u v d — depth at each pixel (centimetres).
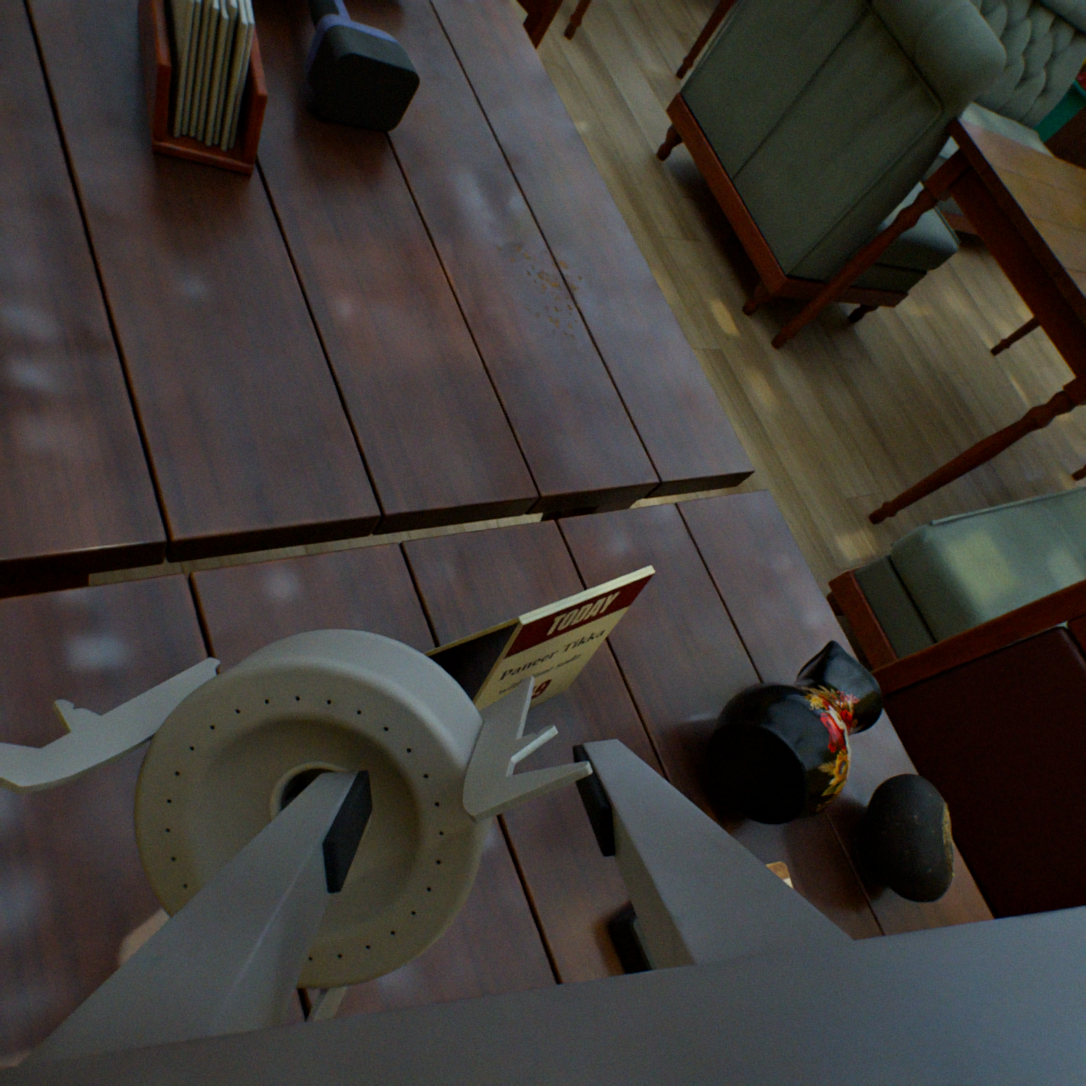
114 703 39.3
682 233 245.8
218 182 58.4
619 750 13.6
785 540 73.4
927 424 271.3
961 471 201.1
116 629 40.9
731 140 232.9
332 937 14.2
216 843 14.4
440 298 64.8
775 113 220.1
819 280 235.1
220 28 51.0
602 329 74.1
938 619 159.0
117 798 37.5
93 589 41.2
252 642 44.1
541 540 58.3
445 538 54.0
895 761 67.0
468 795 12.1
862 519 222.8
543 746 50.4
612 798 11.1
